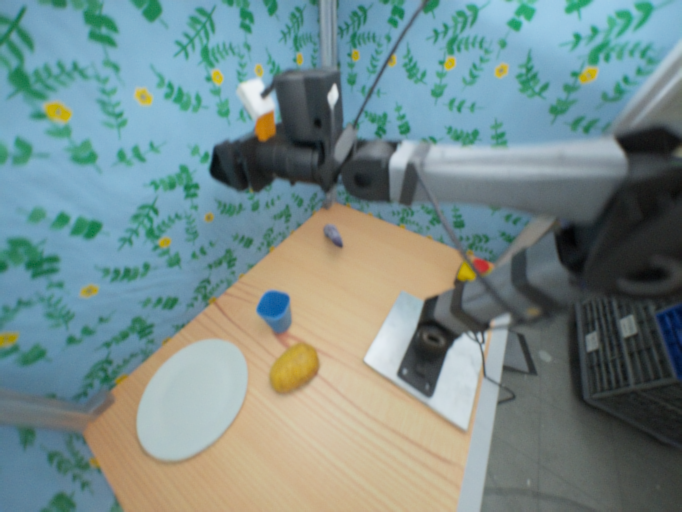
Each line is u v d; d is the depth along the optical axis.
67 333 0.354
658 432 0.999
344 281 0.629
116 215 0.345
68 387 0.387
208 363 0.480
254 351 0.504
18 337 0.310
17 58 0.226
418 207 0.690
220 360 0.484
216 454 0.388
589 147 0.180
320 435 0.404
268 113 0.294
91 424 0.418
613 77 0.351
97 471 0.367
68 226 0.306
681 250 0.158
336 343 0.514
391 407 0.431
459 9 0.397
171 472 0.374
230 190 0.494
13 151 0.246
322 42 0.528
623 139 0.183
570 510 0.937
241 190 0.333
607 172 0.158
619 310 1.158
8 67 0.224
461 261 0.674
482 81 0.437
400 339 0.504
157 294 0.452
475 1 0.382
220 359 0.485
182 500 0.352
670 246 0.156
